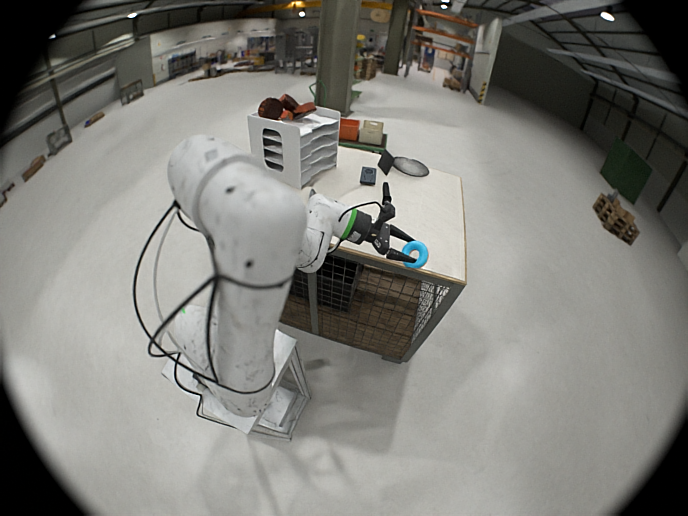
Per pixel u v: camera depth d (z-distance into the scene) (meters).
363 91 6.476
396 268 0.983
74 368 1.085
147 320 1.615
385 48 8.764
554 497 0.802
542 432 1.248
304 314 1.717
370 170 1.339
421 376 1.615
